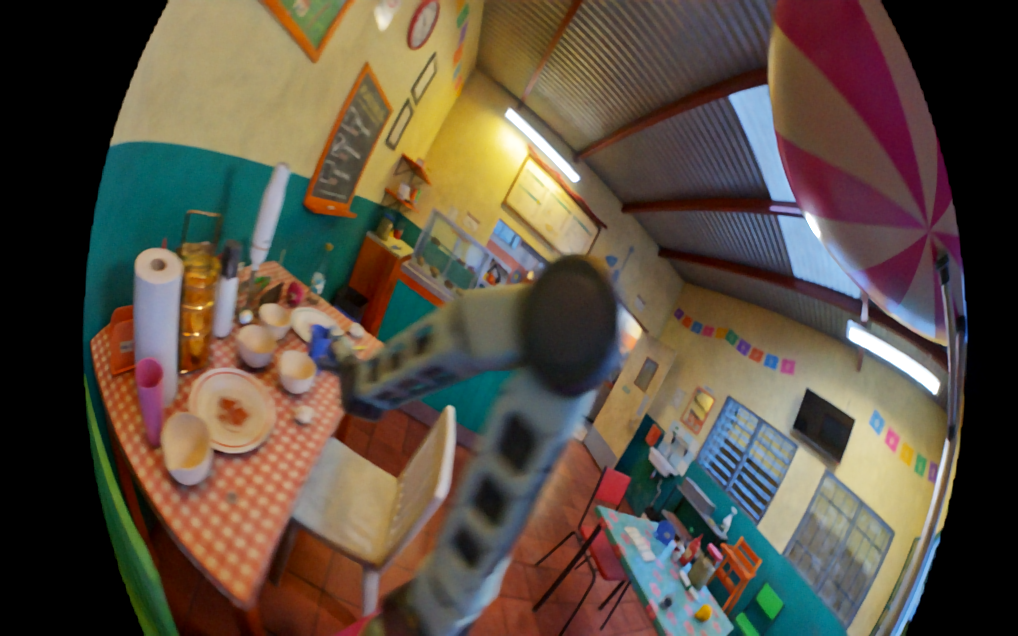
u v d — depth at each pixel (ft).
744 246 7.528
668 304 14.421
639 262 13.186
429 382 1.217
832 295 4.651
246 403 1.329
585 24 4.783
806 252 4.935
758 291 8.761
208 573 0.477
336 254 5.535
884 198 0.316
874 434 3.348
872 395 3.738
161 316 0.537
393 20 2.865
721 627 2.763
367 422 5.623
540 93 8.488
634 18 3.892
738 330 10.196
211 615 0.849
